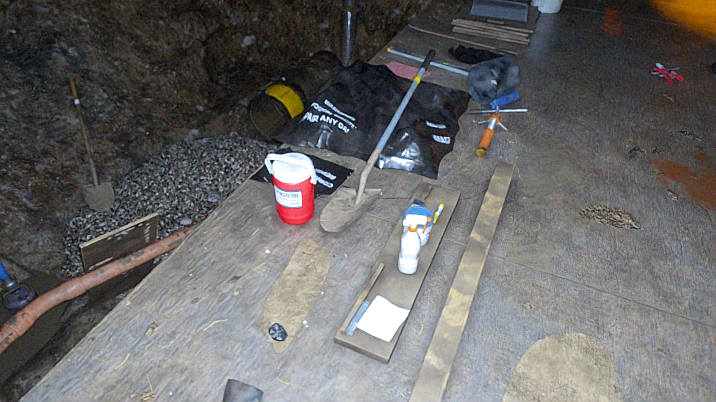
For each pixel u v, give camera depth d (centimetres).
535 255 191.8
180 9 525.5
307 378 148.6
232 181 419.1
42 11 444.3
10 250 346.7
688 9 430.8
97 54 459.1
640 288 180.5
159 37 507.2
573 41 364.7
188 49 513.2
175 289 173.3
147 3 506.9
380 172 230.7
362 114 258.2
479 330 164.0
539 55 342.6
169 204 394.3
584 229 204.5
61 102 425.9
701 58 347.7
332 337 160.1
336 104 254.1
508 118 273.6
